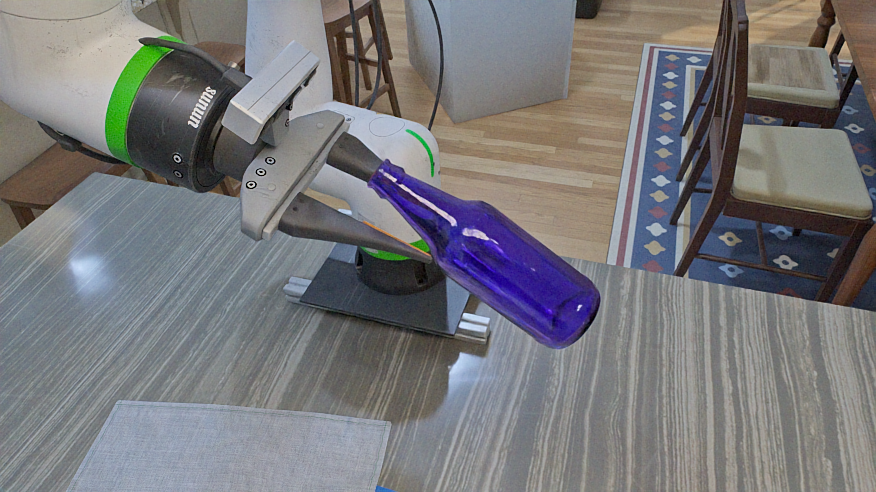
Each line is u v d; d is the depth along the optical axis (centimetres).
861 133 285.0
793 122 272.2
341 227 45.0
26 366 92.0
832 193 180.8
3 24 39.7
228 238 111.6
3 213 197.6
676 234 240.0
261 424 82.4
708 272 224.1
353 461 77.8
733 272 223.5
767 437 77.7
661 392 83.3
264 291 101.2
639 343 89.6
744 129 208.1
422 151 80.9
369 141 81.4
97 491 76.5
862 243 170.9
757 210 186.7
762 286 217.7
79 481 77.7
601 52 360.6
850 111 299.4
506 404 83.1
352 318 95.9
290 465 77.8
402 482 75.6
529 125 305.2
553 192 264.4
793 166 191.4
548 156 284.5
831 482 73.0
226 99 44.7
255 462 77.2
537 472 75.8
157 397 86.7
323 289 95.8
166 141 43.5
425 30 314.6
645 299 95.8
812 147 198.4
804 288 216.1
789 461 75.2
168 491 76.1
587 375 85.9
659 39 369.6
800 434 77.8
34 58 41.7
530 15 285.5
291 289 96.9
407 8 336.2
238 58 230.6
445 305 92.0
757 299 94.7
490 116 313.4
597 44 368.7
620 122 303.2
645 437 78.5
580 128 300.9
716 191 187.0
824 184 184.1
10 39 40.5
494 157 286.1
